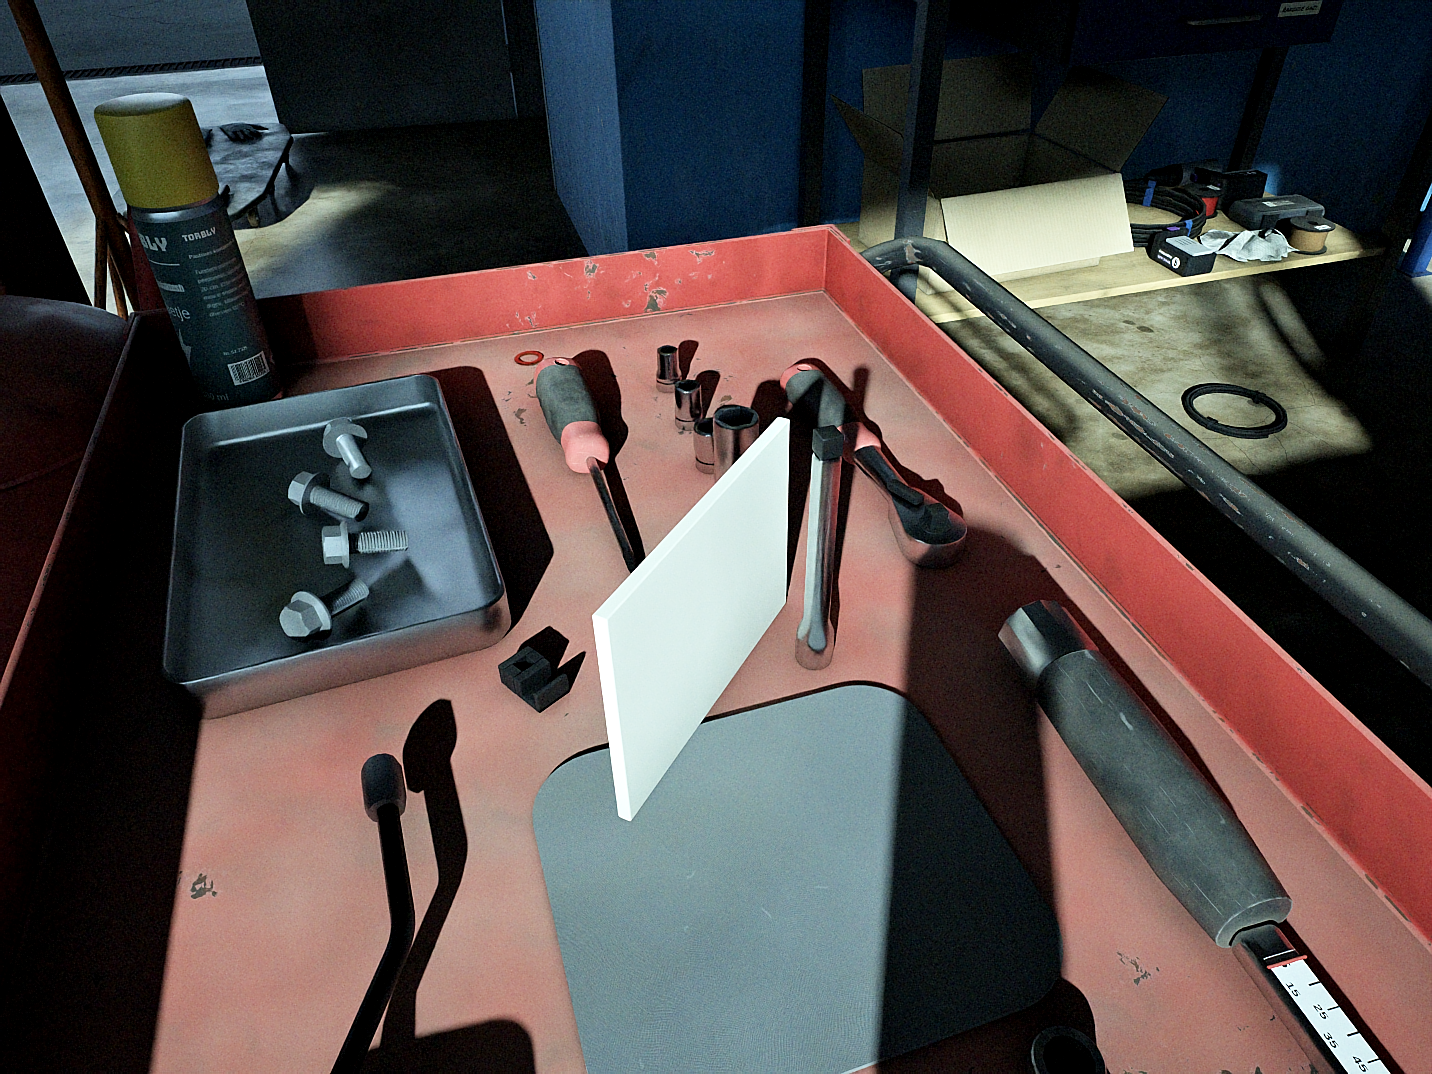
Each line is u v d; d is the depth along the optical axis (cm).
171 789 41.0
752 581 44.5
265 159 328.8
